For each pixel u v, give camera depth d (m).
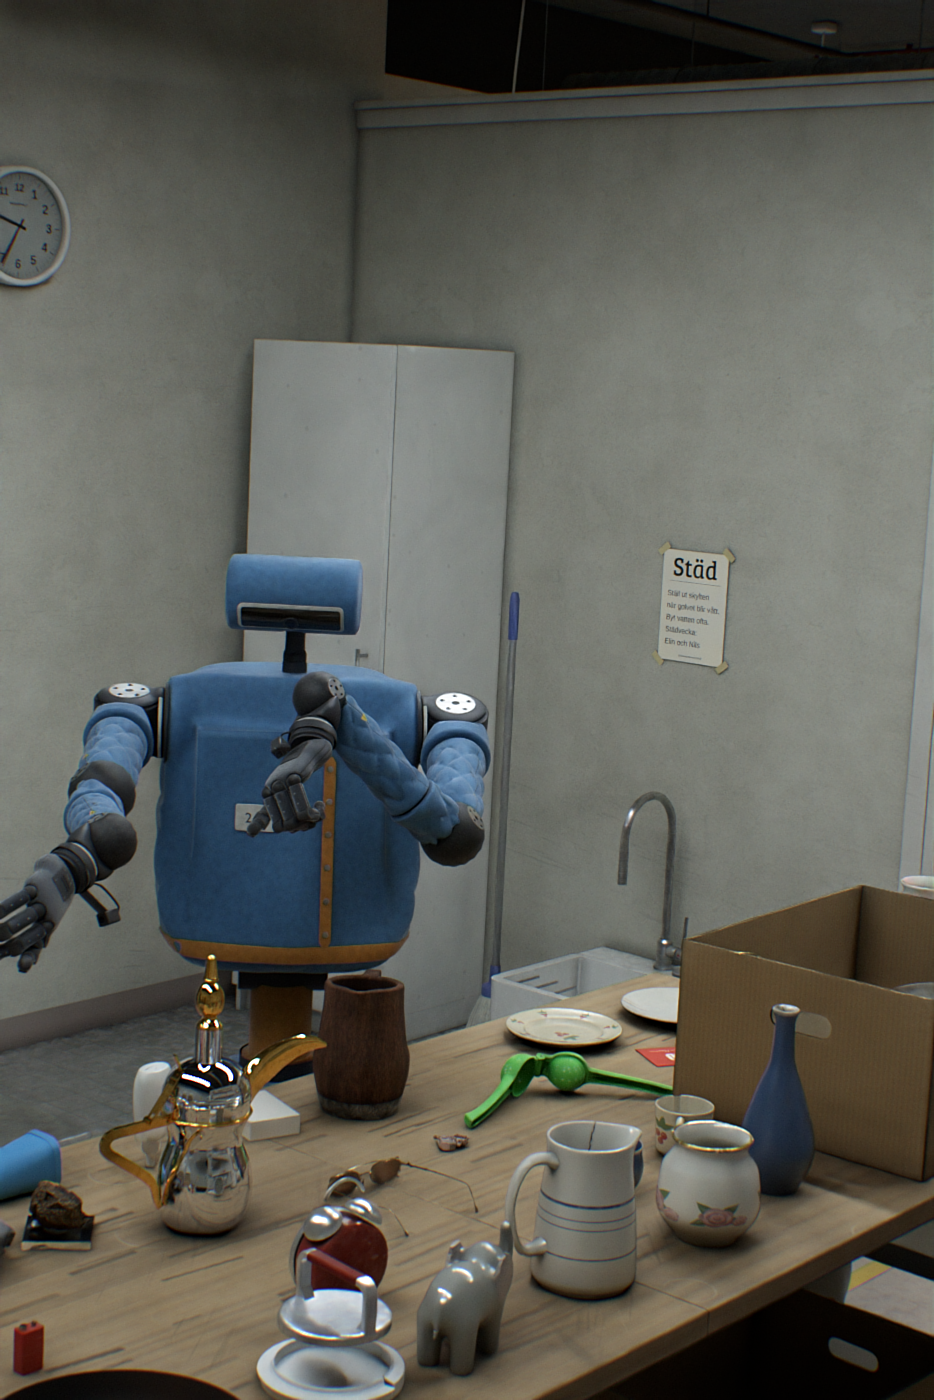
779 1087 2.691
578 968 5.964
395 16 8.891
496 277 6.158
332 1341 2.094
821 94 5.404
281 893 3.287
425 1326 2.187
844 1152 2.843
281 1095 2.983
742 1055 2.932
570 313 5.993
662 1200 2.541
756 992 2.909
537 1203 2.417
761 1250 2.535
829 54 9.500
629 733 5.970
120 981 6.197
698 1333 2.355
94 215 5.771
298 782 2.820
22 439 5.691
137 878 6.194
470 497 6.070
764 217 5.557
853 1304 4.556
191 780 3.304
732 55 10.671
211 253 6.095
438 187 6.275
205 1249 2.457
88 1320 2.263
